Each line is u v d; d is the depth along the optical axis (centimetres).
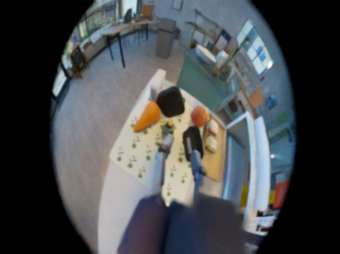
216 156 32.7
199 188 5.7
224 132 37.8
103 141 74.5
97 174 58.2
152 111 23.4
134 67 126.8
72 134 46.0
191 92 67.2
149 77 127.8
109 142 77.8
